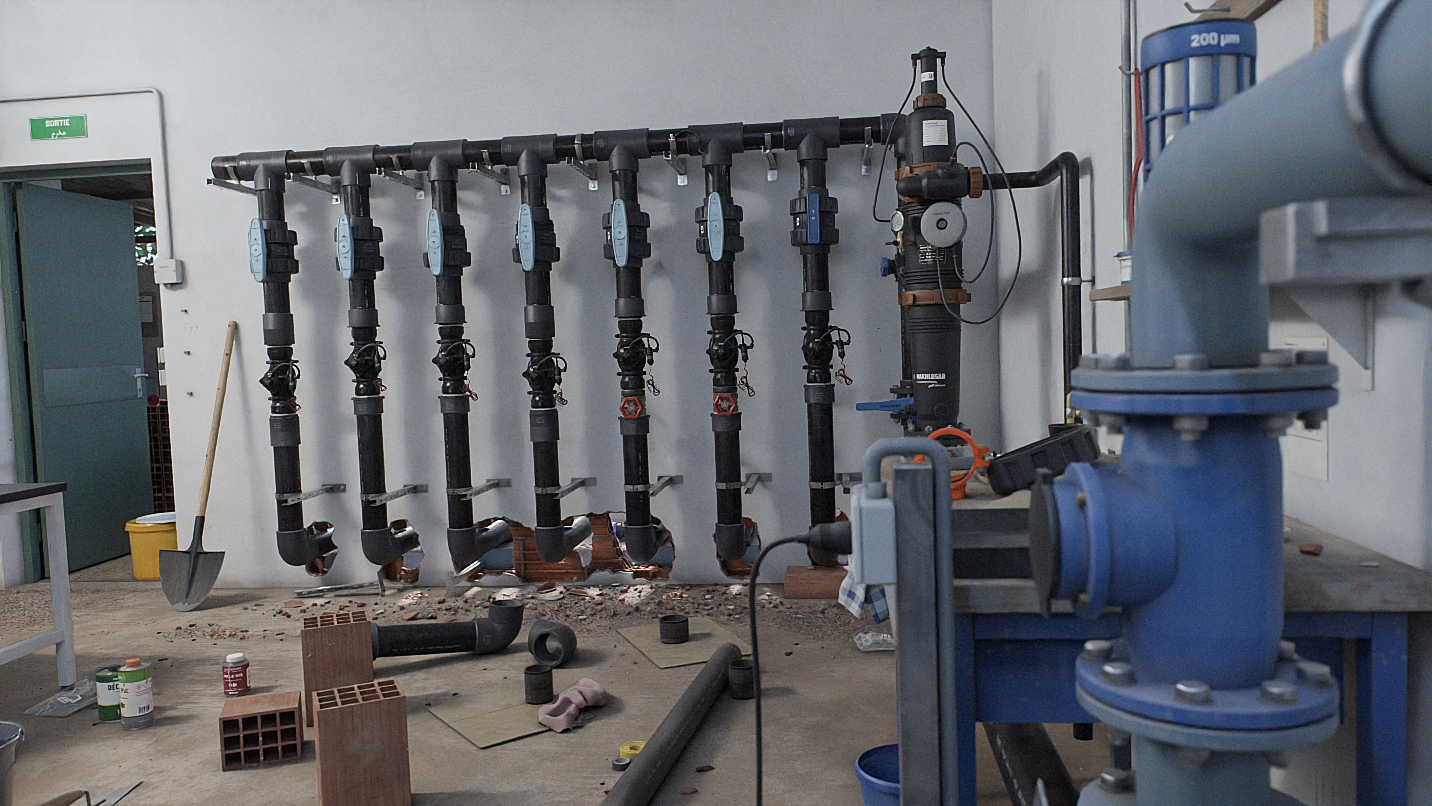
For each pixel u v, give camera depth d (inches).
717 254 169.96
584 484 188.63
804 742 112.26
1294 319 62.77
